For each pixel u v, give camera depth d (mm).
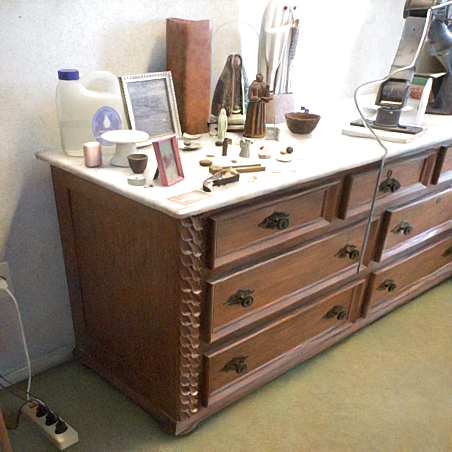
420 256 2063
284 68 1678
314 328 1772
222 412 1630
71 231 1498
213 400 1541
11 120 1340
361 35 2045
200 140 1536
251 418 1611
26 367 1721
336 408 1657
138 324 1448
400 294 2078
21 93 1325
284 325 1637
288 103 1728
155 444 1513
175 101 1499
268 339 1613
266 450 1504
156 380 1488
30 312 1645
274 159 1396
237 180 1219
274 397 1693
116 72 1463
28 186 1450
